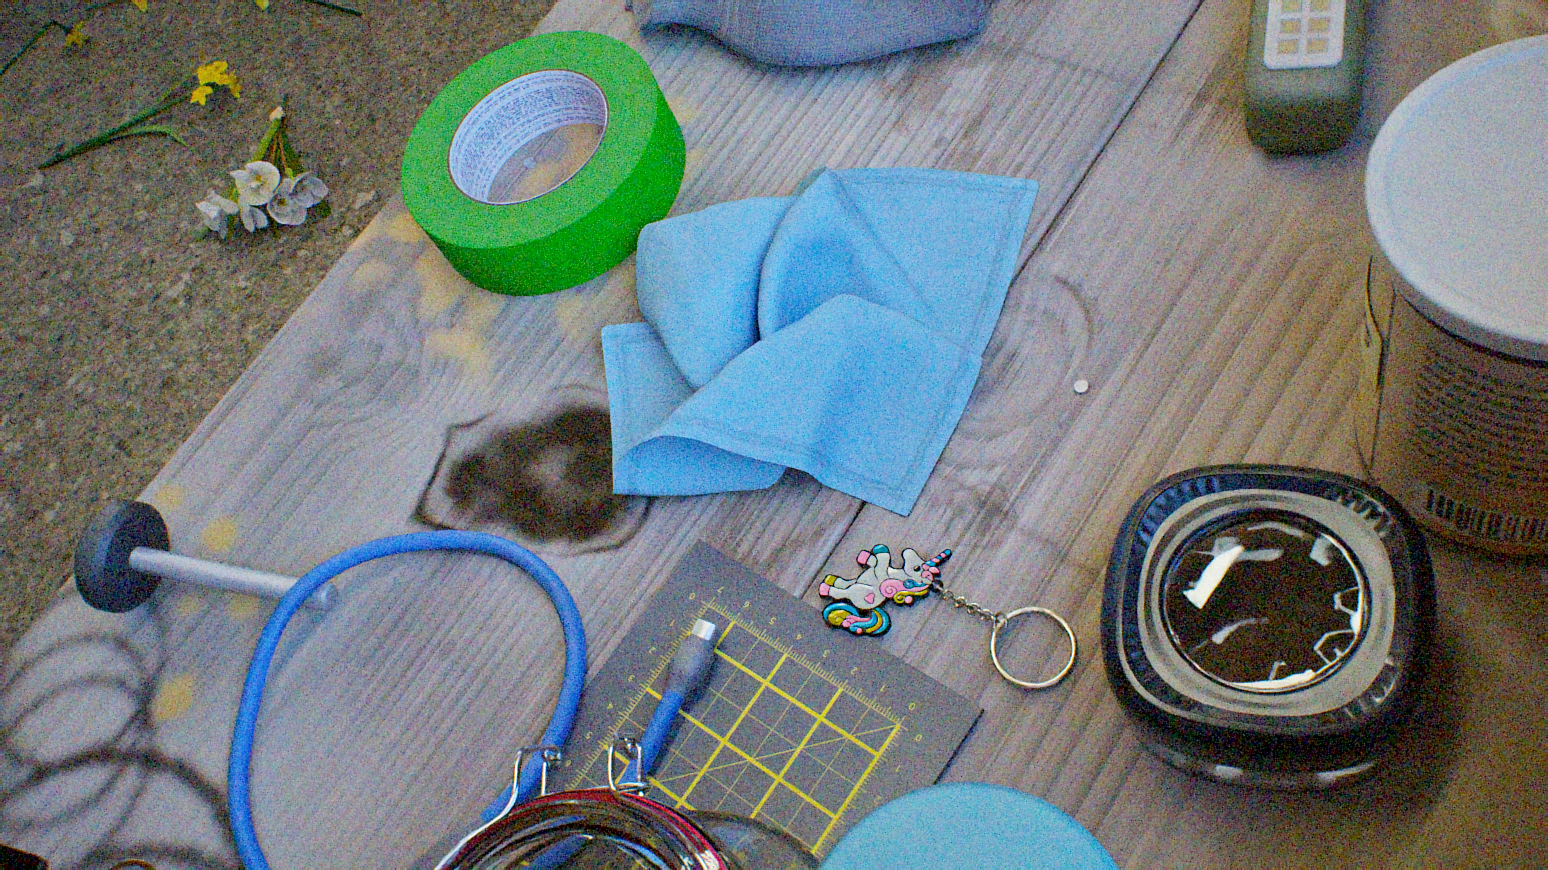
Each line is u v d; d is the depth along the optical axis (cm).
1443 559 47.9
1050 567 51.7
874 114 65.0
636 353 61.5
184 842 56.4
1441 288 37.7
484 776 54.1
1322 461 50.8
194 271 218.4
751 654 52.9
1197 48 61.5
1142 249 57.3
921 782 48.8
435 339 65.8
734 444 54.5
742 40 66.9
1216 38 61.5
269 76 237.1
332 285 69.5
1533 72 40.4
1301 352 53.1
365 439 64.0
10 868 57.6
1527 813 43.4
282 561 61.9
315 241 214.0
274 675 59.1
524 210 63.1
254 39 243.3
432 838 53.4
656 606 55.1
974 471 54.5
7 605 195.6
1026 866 23.5
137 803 57.9
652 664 53.9
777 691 51.9
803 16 65.2
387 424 64.1
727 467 56.1
